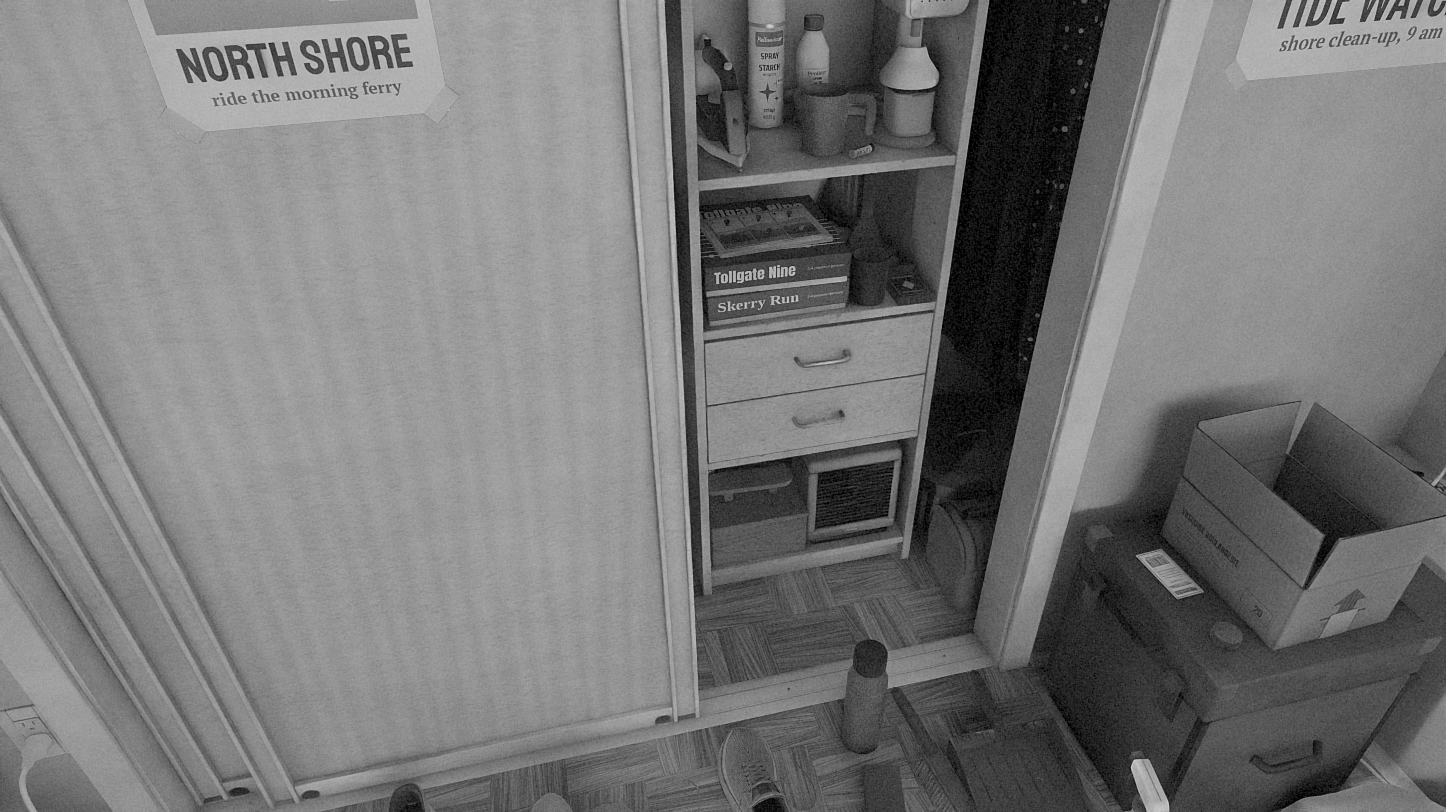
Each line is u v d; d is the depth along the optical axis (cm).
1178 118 117.6
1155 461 157.3
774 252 159.1
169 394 111.5
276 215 102.5
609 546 143.2
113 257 100.9
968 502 191.6
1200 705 132.2
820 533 199.0
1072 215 133.2
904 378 176.6
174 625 130.3
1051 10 132.8
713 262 156.2
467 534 135.1
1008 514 166.5
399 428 122.0
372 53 95.4
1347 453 138.7
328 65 95.0
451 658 149.0
